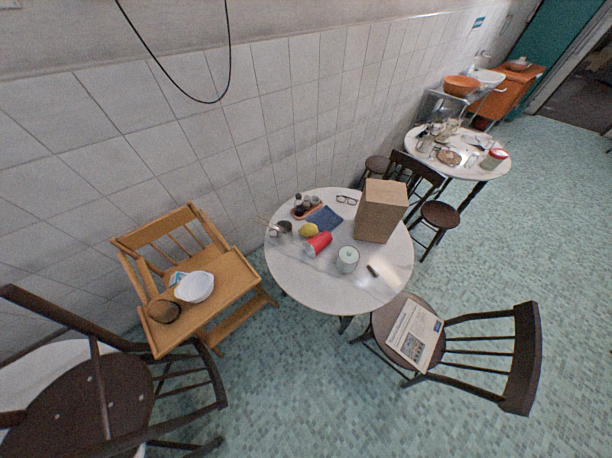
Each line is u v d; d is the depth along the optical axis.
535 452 1.057
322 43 1.017
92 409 0.585
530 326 0.654
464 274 1.674
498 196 2.259
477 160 1.419
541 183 2.405
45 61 0.544
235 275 0.854
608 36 6.353
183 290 0.779
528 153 2.801
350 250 0.825
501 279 1.650
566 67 3.037
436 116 2.358
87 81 0.608
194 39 0.707
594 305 1.528
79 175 0.728
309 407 1.158
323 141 1.491
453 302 1.532
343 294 0.825
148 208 0.960
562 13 2.487
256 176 1.277
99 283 1.033
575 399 1.190
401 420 1.128
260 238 1.742
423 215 1.494
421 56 1.632
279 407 1.157
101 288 1.058
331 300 0.810
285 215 1.087
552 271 1.698
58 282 0.904
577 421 1.132
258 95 0.969
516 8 2.230
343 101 1.369
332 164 1.760
